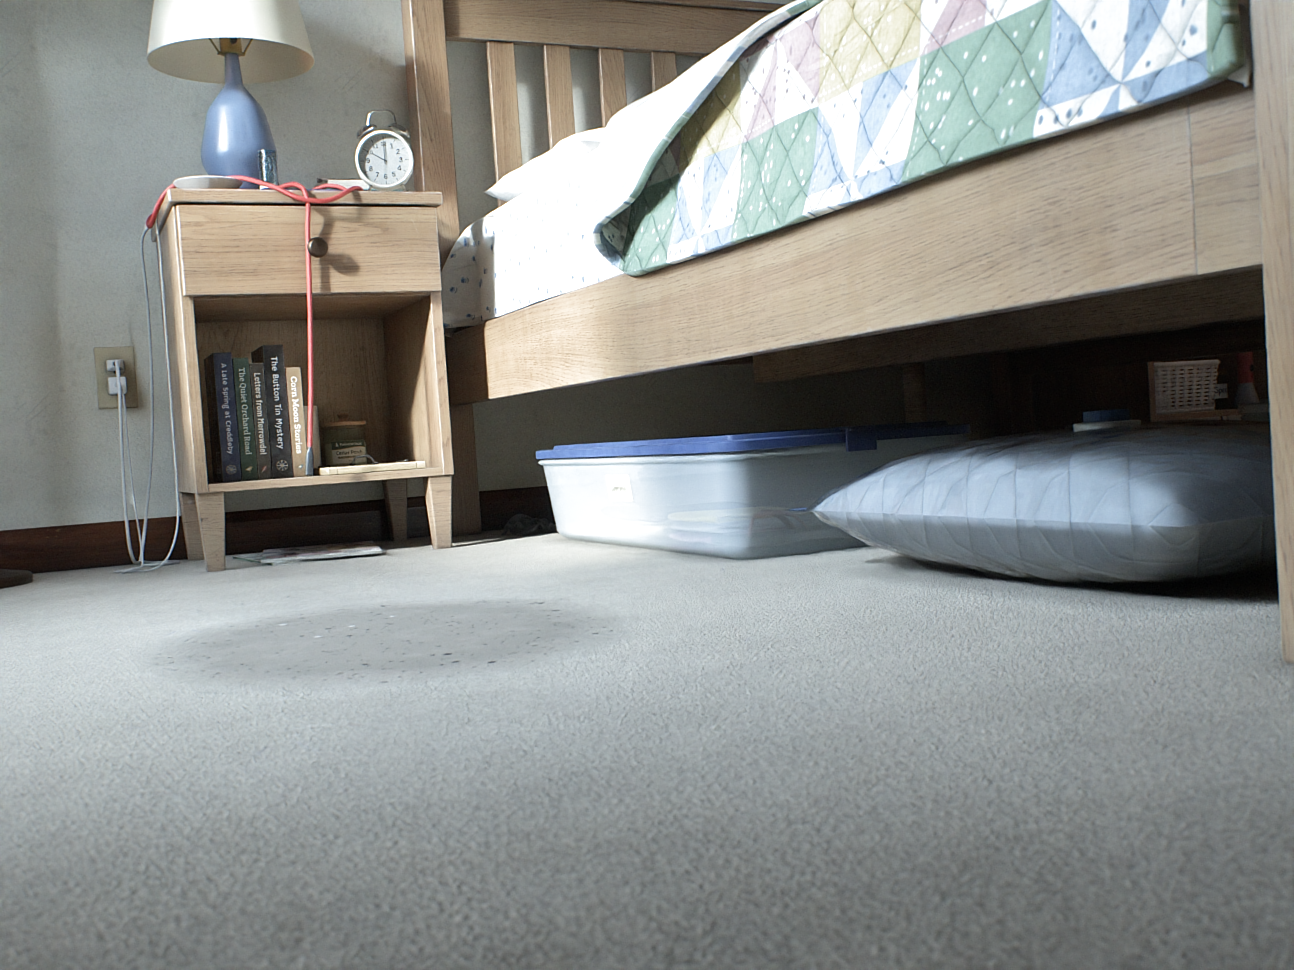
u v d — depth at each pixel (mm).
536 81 2806
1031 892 480
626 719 820
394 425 2621
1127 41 952
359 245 2236
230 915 513
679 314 1663
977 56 1123
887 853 533
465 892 521
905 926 456
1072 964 415
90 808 691
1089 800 587
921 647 1006
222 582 1966
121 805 693
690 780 666
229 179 2169
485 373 2411
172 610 1626
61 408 2433
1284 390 836
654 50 2845
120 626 1495
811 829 572
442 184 2632
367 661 1115
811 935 453
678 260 1626
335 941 478
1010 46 1085
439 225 2630
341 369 2611
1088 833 541
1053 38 1036
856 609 1233
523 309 2196
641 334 1773
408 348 2474
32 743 870
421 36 2613
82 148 2445
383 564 2093
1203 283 1779
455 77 2734
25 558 2400
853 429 1770
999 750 684
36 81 2412
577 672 999
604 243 1792
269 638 1301
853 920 464
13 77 2397
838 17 1319
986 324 2193
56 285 2428
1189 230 921
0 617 1681
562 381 2056
